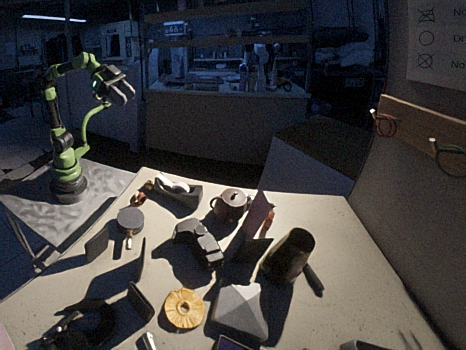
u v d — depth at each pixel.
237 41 1.210
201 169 1.443
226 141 1.304
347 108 1.080
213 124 1.395
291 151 0.524
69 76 2.673
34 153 2.139
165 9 4.402
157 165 1.684
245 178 1.099
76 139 2.522
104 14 5.750
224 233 0.237
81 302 0.143
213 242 0.197
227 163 1.399
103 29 4.504
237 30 1.215
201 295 0.119
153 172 0.555
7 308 0.120
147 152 1.909
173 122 1.674
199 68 3.093
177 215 0.344
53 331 0.090
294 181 0.447
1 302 0.130
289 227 0.157
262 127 1.075
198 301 0.108
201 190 0.356
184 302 0.115
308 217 0.145
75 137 2.578
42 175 0.780
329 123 0.488
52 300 0.151
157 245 0.267
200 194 0.350
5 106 4.207
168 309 0.109
